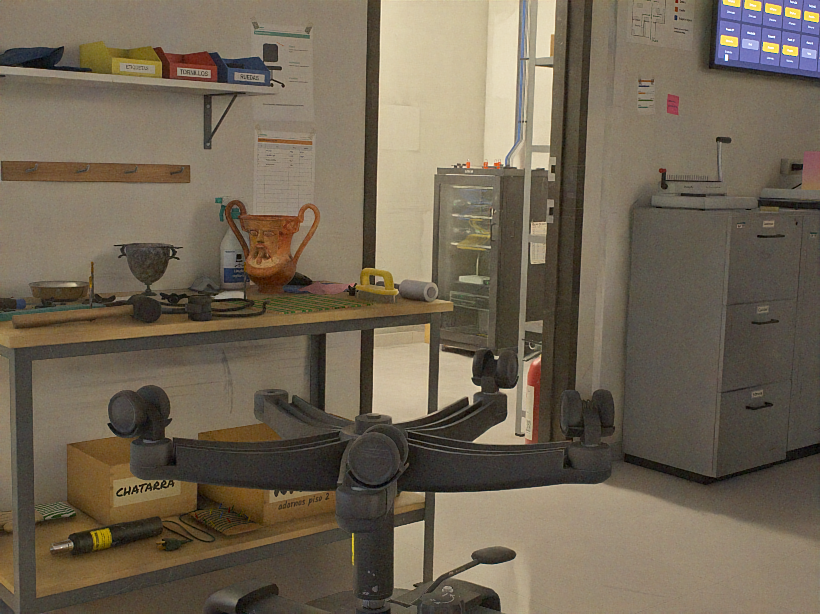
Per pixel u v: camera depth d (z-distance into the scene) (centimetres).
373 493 103.4
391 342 705.9
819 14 481.7
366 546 130.4
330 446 126.8
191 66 278.5
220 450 125.8
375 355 667.2
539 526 354.2
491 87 730.1
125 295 285.7
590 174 409.9
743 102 466.4
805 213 419.3
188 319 245.0
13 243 275.5
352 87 336.2
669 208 421.5
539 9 692.0
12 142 272.5
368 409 353.2
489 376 150.5
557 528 352.6
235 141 312.5
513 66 712.9
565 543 338.6
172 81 274.3
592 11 400.5
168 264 303.5
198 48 301.8
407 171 699.4
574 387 416.0
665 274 413.2
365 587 131.0
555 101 409.6
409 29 687.4
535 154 702.3
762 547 339.5
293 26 320.3
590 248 414.6
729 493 396.2
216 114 307.6
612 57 406.6
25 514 224.5
